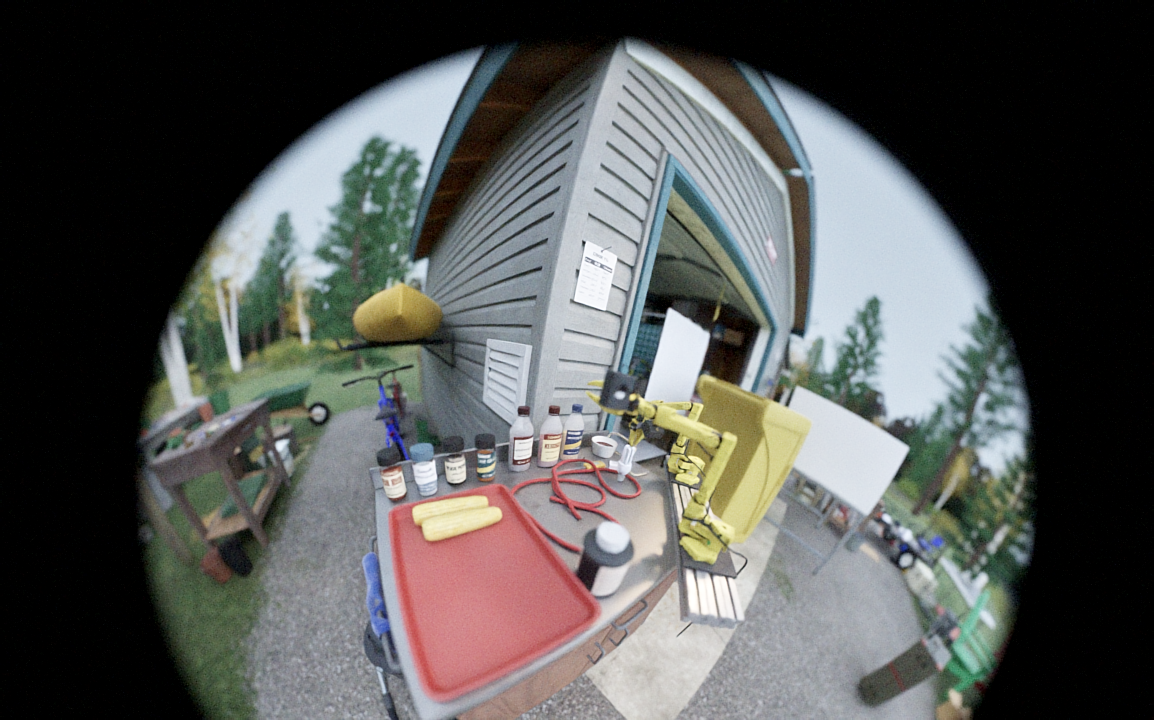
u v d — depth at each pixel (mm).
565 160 374
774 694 884
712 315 3228
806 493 3155
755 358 2256
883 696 562
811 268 1390
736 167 534
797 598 1542
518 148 499
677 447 743
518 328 783
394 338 962
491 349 930
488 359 948
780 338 2283
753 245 992
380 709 576
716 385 1707
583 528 563
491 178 699
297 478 1463
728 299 2064
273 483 1078
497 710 414
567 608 380
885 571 2016
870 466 1286
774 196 796
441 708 205
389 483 458
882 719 518
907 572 1930
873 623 1262
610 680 970
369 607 358
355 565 1096
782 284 1611
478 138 534
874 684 669
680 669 1046
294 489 1348
